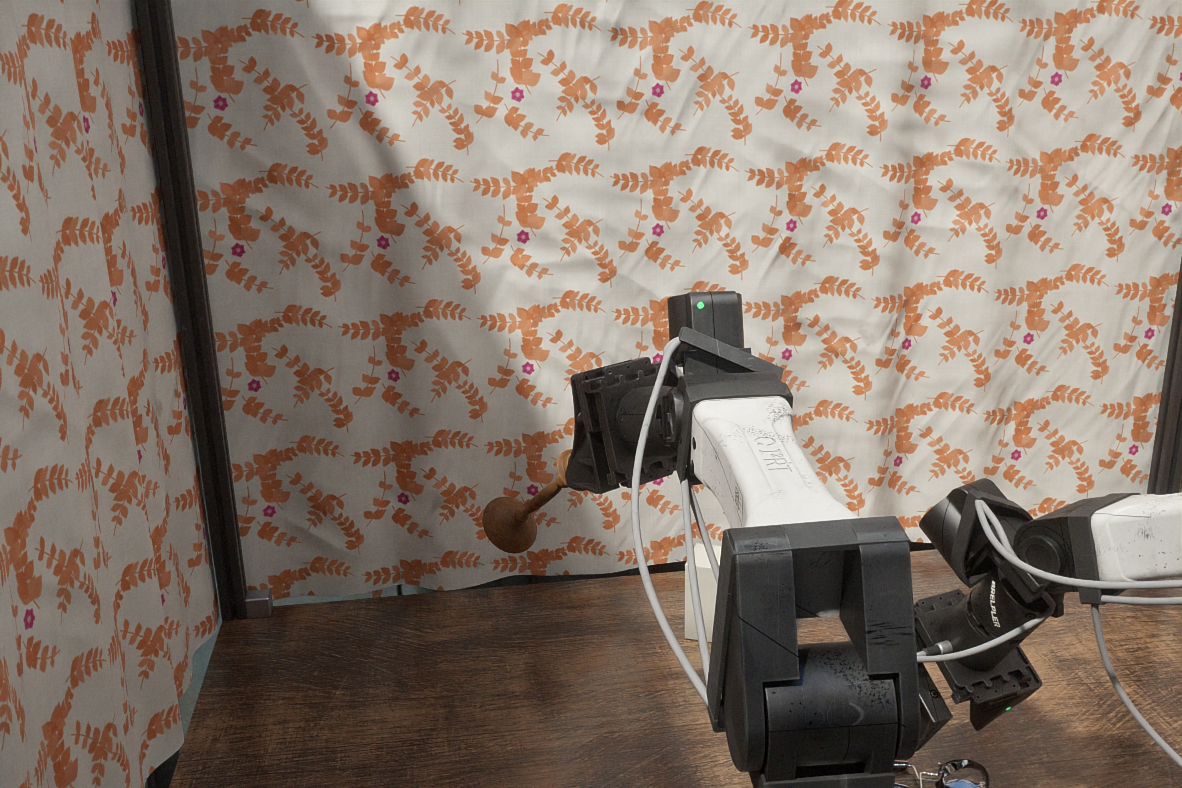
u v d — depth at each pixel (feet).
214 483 4.589
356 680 4.328
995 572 3.052
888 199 4.727
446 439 4.772
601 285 4.691
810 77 4.564
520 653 4.488
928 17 4.575
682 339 2.718
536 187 4.539
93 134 3.603
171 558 4.168
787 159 4.639
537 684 4.281
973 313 4.962
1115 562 2.719
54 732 2.998
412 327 4.618
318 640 4.607
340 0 4.243
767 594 1.894
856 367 4.960
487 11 4.323
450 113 4.388
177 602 4.214
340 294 4.557
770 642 1.890
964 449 5.161
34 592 2.900
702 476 2.495
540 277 4.657
